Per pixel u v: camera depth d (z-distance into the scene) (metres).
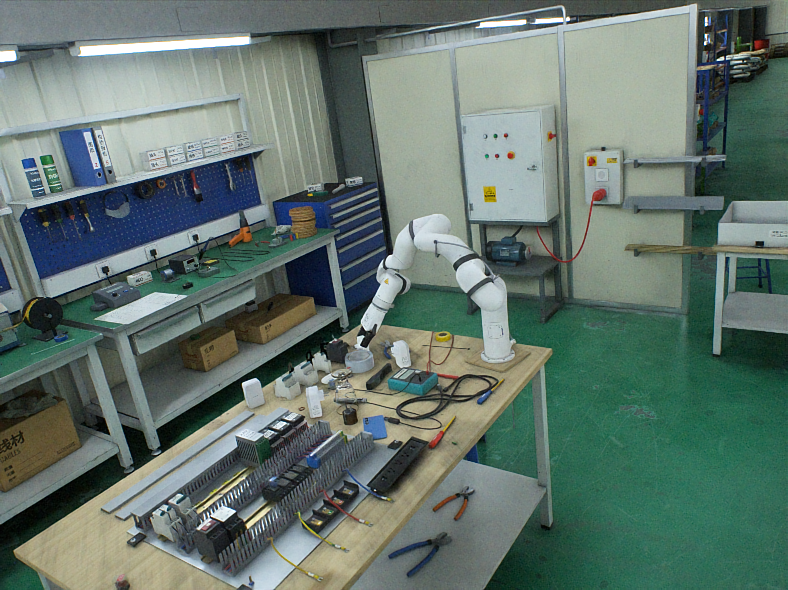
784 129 10.825
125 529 1.714
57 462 3.301
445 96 4.869
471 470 2.734
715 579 2.300
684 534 2.523
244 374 4.103
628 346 4.098
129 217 4.072
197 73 4.446
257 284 5.120
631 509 2.695
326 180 5.696
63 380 3.871
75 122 3.720
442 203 5.231
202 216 4.542
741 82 19.573
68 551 1.659
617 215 4.459
